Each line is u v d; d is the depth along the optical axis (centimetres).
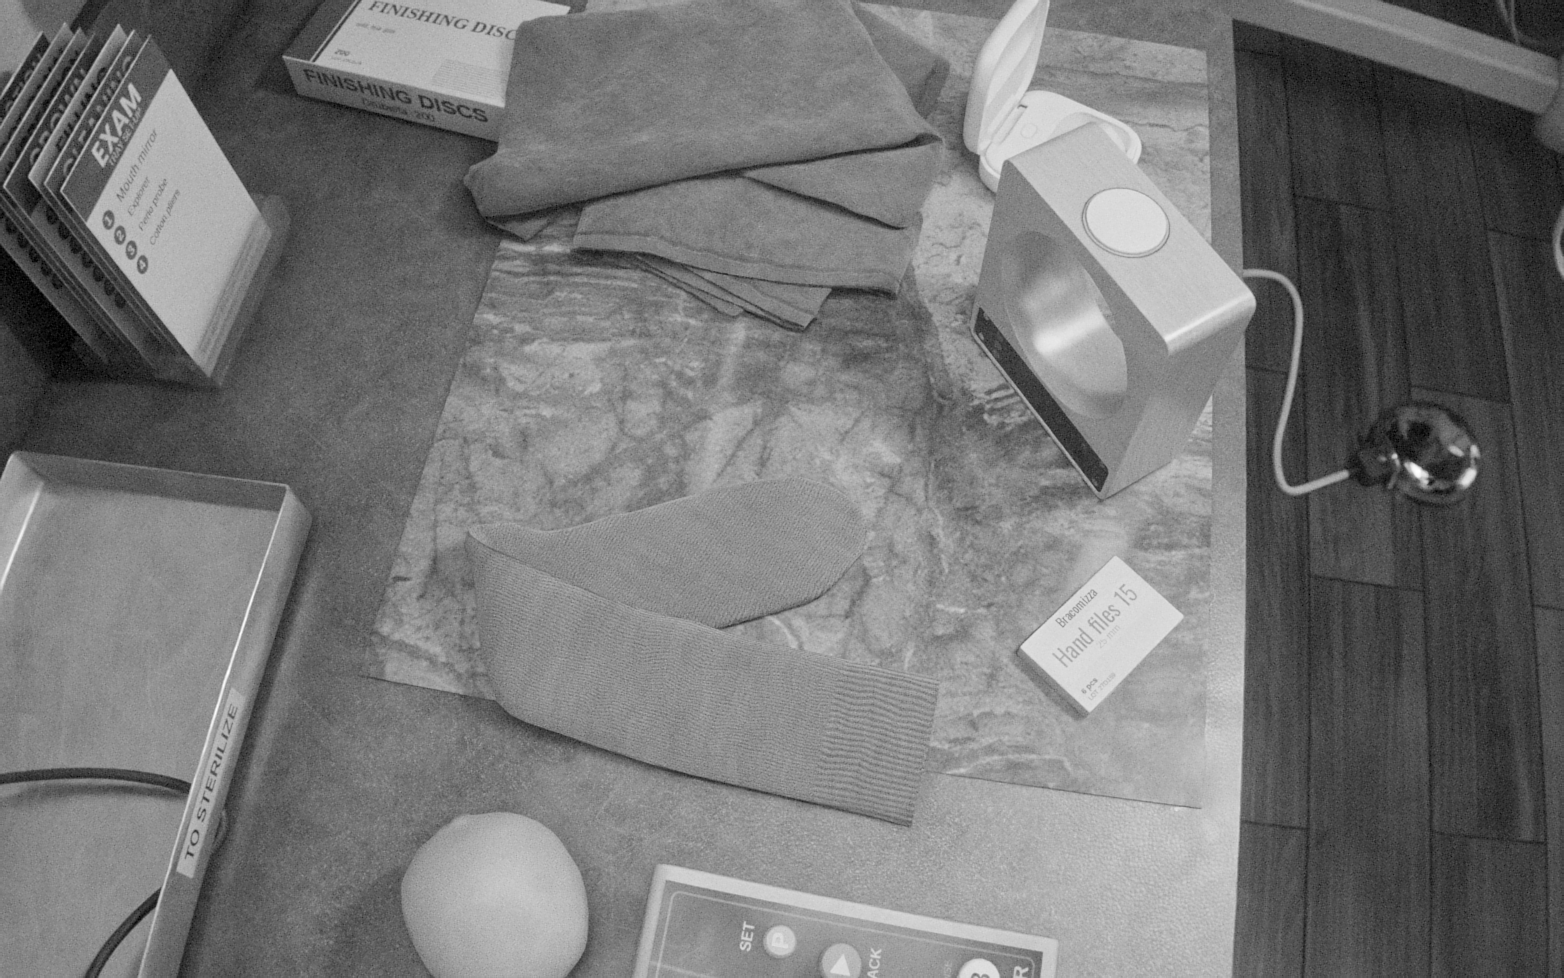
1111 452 55.0
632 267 64.3
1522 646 150.0
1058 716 53.6
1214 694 54.1
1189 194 66.7
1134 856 50.9
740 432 59.9
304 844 51.1
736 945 45.9
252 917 49.6
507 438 59.8
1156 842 51.2
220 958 48.8
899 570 56.7
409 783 52.3
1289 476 161.1
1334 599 153.2
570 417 60.3
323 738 53.2
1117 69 70.9
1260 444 163.3
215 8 70.8
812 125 63.8
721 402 60.7
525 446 59.6
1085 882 50.5
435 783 52.4
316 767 52.6
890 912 47.6
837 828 51.6
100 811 50.9
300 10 73.8
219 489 56.1
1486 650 149.8
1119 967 48.9
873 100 64.9
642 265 64.0
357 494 58.6
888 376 61.3
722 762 52.0
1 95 51.5
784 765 51.9
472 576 56.6
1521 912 134.7
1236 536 57.6
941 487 58.6
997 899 50.2
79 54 53.6
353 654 55.0
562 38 66.6
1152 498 58.3
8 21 54.9
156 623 54.9
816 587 55.5
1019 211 52.5
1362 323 172.3
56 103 51.4
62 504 58.0
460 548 57.2
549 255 64.7
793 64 66.1
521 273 64.2
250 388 61.3
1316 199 182.7
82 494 58.2
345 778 52.4
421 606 55.9
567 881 45.7
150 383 61.5
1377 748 144.4
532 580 52.2
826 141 63.3
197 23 69.2
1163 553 57.1
